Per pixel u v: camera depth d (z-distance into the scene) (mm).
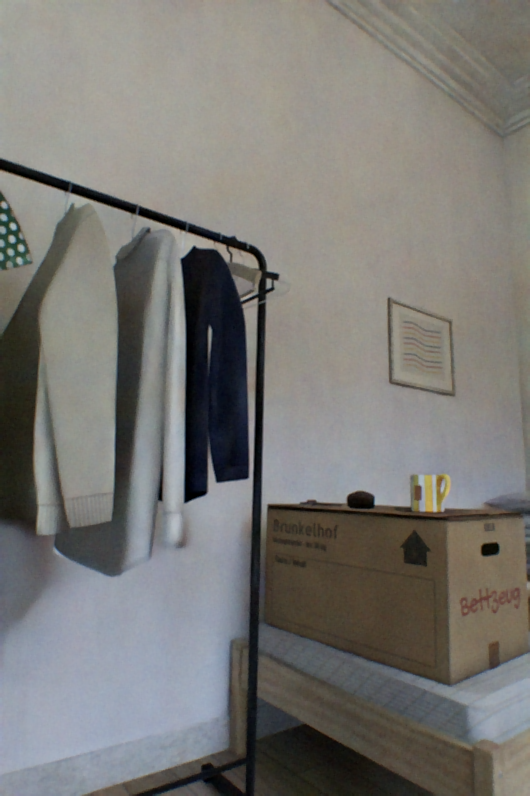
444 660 1131
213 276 1179
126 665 1468
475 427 2710
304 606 1484
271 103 2109
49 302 913
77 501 890
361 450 2165
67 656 1376
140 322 1161
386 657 1248
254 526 1386
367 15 2537
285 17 2232
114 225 1621
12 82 1480
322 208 2212
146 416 1012
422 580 1201
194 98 1874
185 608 1601
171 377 964
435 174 2797
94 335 959
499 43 2840
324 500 2005
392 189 2537
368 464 2179
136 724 1461
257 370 1463
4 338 1263
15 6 1511
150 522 960
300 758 1562
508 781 989
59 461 888
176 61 1846
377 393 2271
